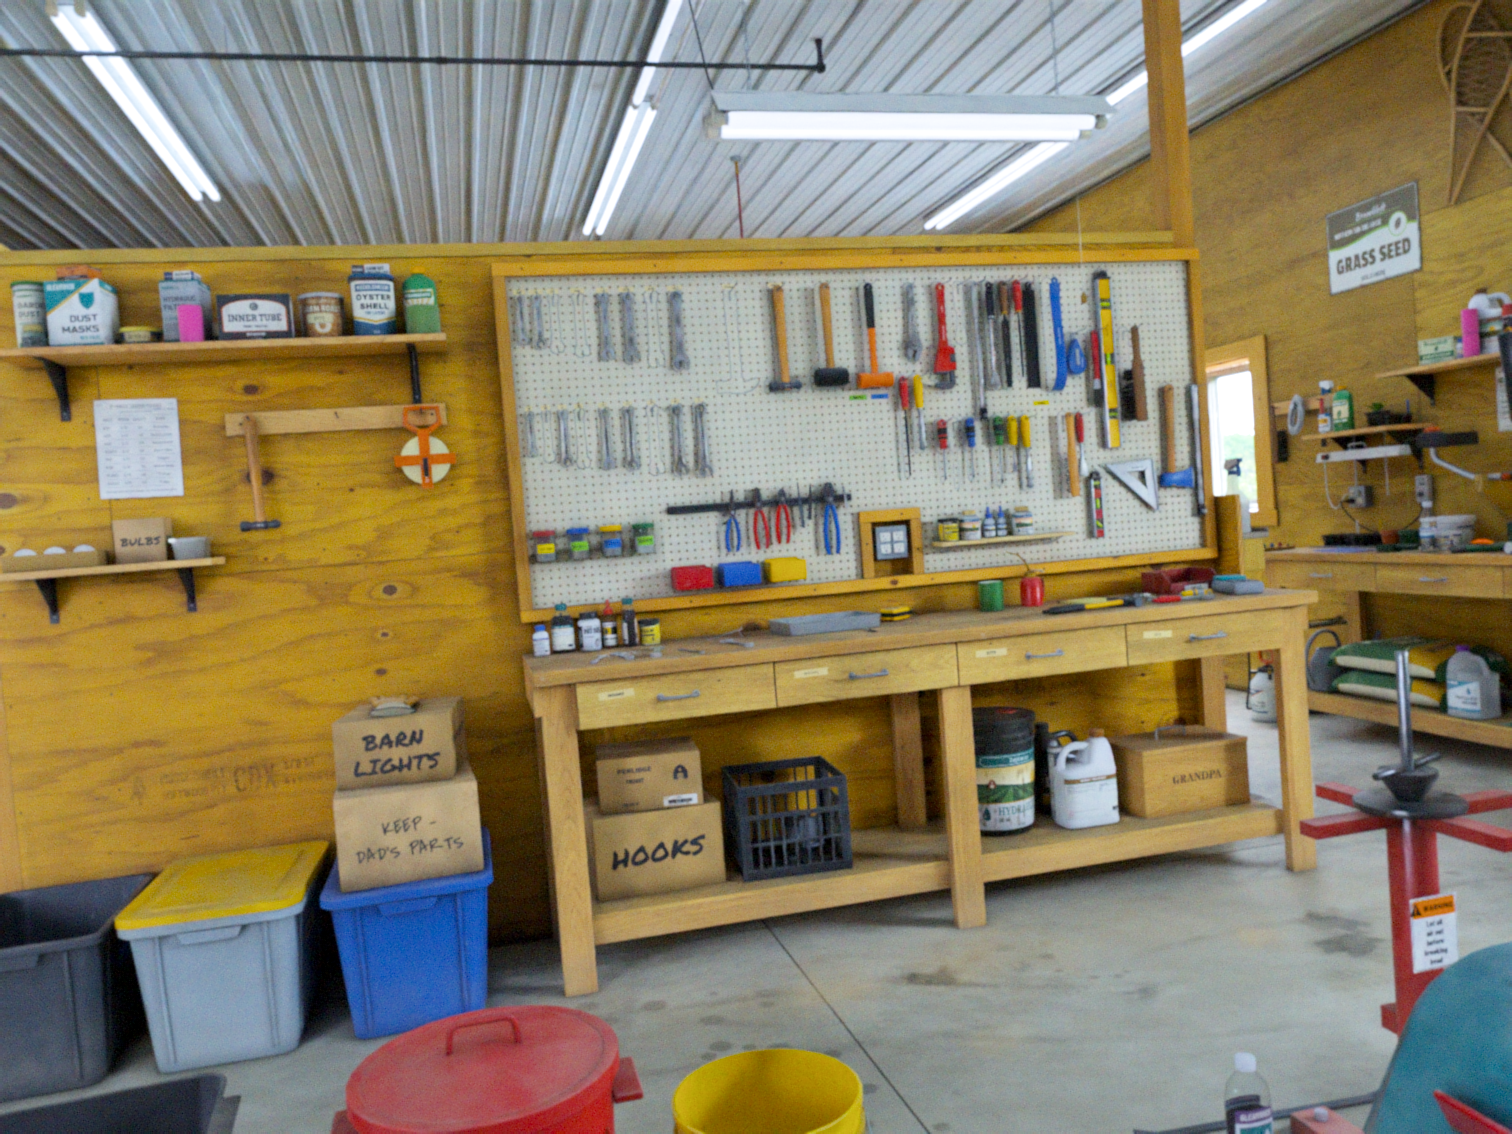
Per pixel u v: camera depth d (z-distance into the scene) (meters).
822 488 3.802
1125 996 2.909
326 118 5.753
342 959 2.975
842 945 3.399
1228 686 7.152
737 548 3.714
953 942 3.356
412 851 3.037
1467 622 5.396
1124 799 3.862
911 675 3.371
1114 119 6.707
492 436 3.583
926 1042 2.743
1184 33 5.495
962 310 3.909
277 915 2.889
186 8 4.501
